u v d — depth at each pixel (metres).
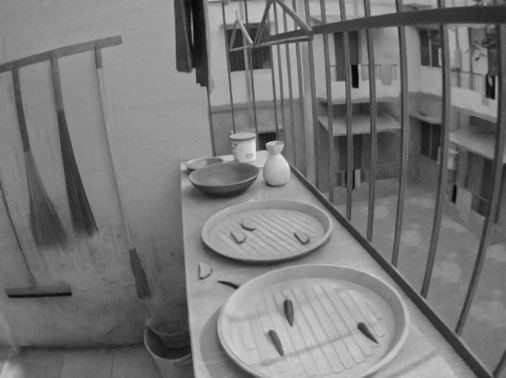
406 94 0.539
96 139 1.438
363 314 0.554
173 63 1.397
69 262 1.591
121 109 1.419
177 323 1.695
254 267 0.738
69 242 1.559
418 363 0.433
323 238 0.763
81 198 1.455
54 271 1.592
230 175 1.227
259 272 0.719
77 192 1.434
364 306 0.573
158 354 1.629
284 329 0.547
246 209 0.975
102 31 1.300
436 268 7.048
